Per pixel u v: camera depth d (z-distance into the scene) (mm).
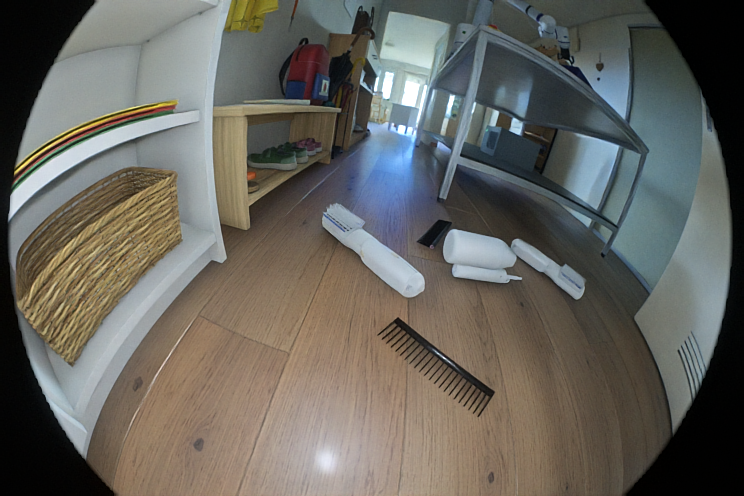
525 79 851
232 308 320
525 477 124
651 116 491
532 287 522
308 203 699
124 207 162
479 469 155
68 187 115
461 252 436
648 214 708
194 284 334
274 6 364
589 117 790
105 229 136
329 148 1100
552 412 213
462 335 363
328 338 320
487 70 993
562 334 374
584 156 1504
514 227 895
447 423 222
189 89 224
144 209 204
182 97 230
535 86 873
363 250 475
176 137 268
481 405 245
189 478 79
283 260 451
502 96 1473
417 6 1989
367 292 422
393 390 263
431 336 354
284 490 118
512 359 320
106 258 142
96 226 118
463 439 199
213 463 115
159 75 202
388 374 284
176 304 284
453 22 2049
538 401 238
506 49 567
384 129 4131
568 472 97
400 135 3556
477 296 461
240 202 471
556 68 527
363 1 1363
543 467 128
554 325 400
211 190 324
